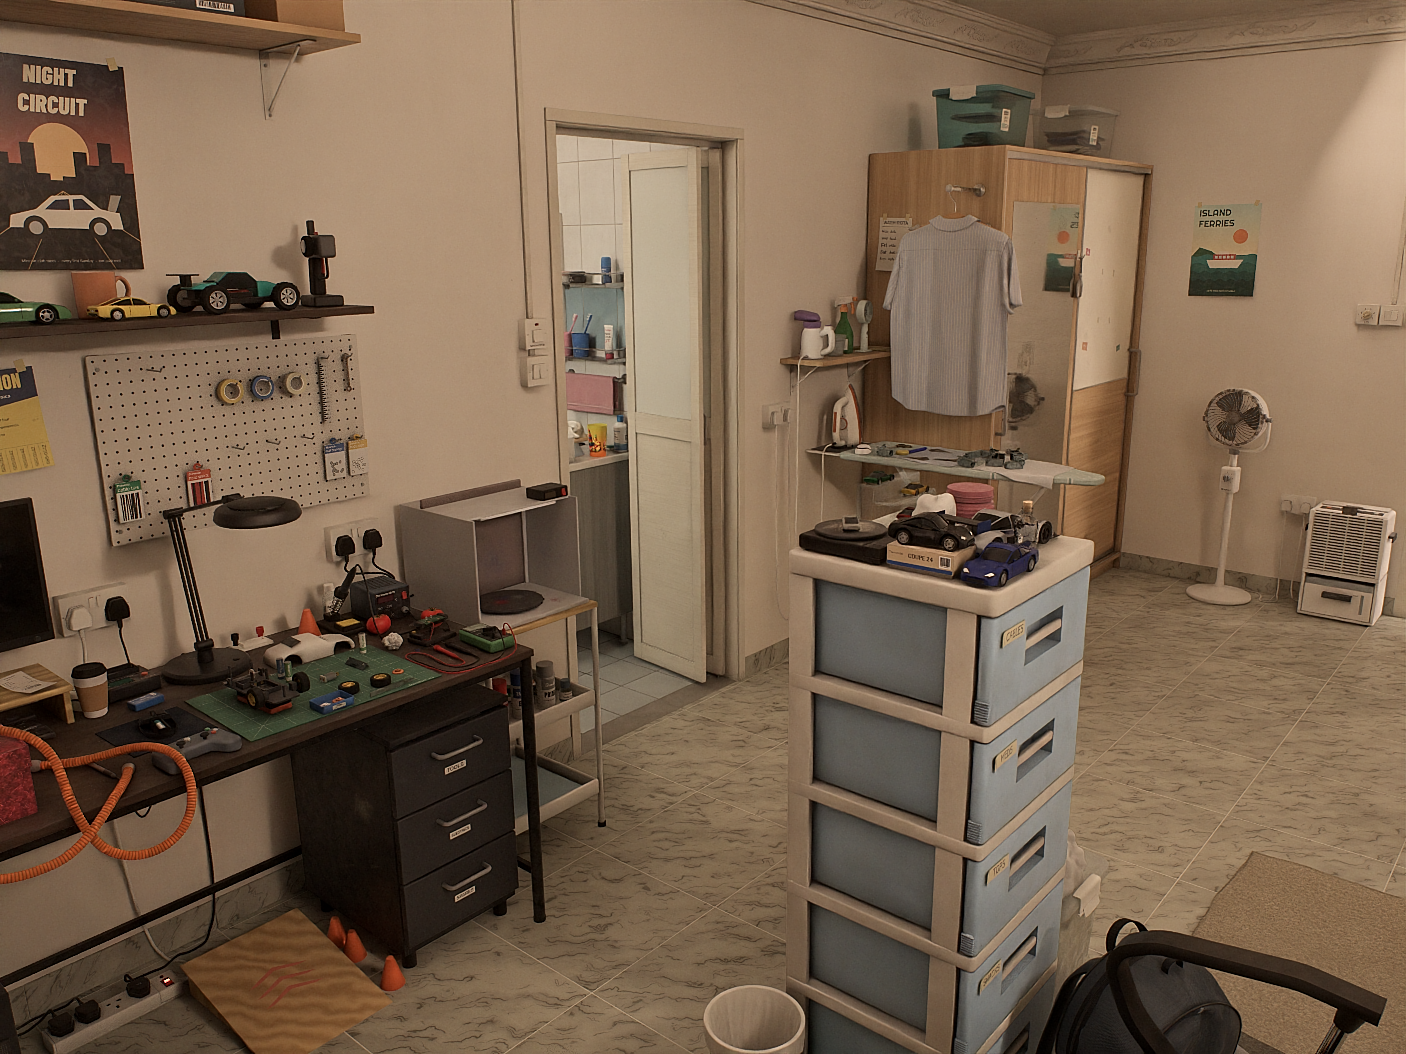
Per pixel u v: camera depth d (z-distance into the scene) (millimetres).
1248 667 4416
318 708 2273
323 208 2711
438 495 3112
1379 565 4767
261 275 2617
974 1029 1939
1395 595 4960
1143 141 5292
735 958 2659
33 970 2406
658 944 2716
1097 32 5209
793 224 4167
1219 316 5226
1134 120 5299
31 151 2204
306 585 2838
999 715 1802
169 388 2472
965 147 4194
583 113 3283
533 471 3369
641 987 2558
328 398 2765
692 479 4110
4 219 2180
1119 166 4953
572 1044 2376
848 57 4269
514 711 3058
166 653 2583
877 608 1893
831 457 4612
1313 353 4995
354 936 2656
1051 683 1958
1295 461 5134
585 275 4557
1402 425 4820
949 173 4257
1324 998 1403
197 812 2703
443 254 2999
